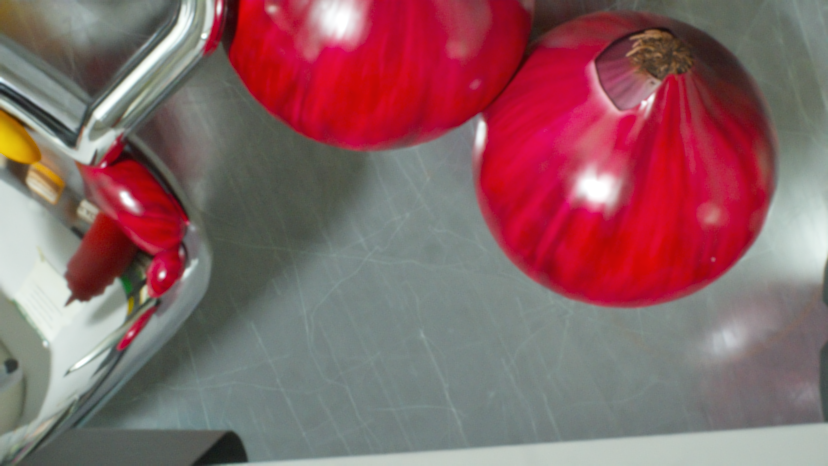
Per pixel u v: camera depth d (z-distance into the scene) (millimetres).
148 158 294
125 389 385
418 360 392
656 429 408
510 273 387
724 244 315
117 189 273
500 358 395
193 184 369
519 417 401
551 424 403
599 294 324
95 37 353
